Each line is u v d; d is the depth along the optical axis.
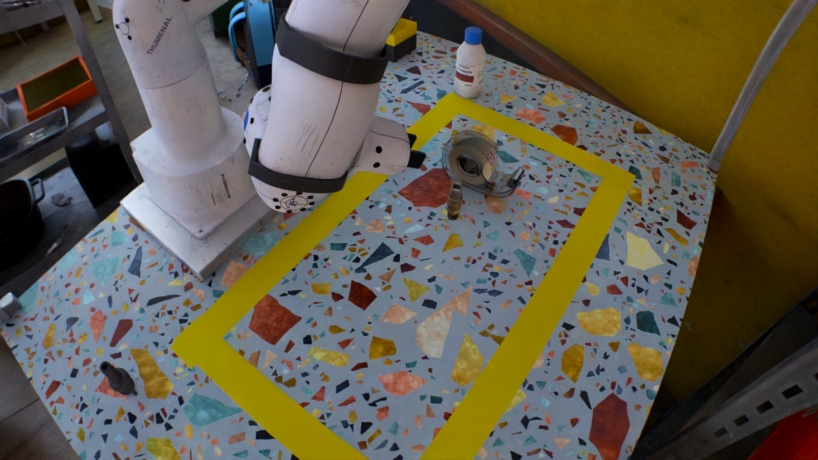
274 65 0.329
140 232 0.527
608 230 0.538
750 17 0.613
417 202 0.561
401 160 0.464
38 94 1.118
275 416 0.395
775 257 0.735
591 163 0.614
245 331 0.449
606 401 0.405
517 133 0.649
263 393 0.409
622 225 0.544
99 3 2.576
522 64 1.166
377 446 0.382
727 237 0.840
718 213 0.844
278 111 0.321
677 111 0.850
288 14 0.314
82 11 3.019
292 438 0.383
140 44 0.351
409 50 0.785
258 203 0.535
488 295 0.480
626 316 0.463
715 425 0.398
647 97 0.910
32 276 1.127
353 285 0.486
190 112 0.429
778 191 0.688
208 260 0.482
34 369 0.402
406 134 0.475
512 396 0.411
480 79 0.677
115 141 1.243
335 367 0.428
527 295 0.480
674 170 0.615
